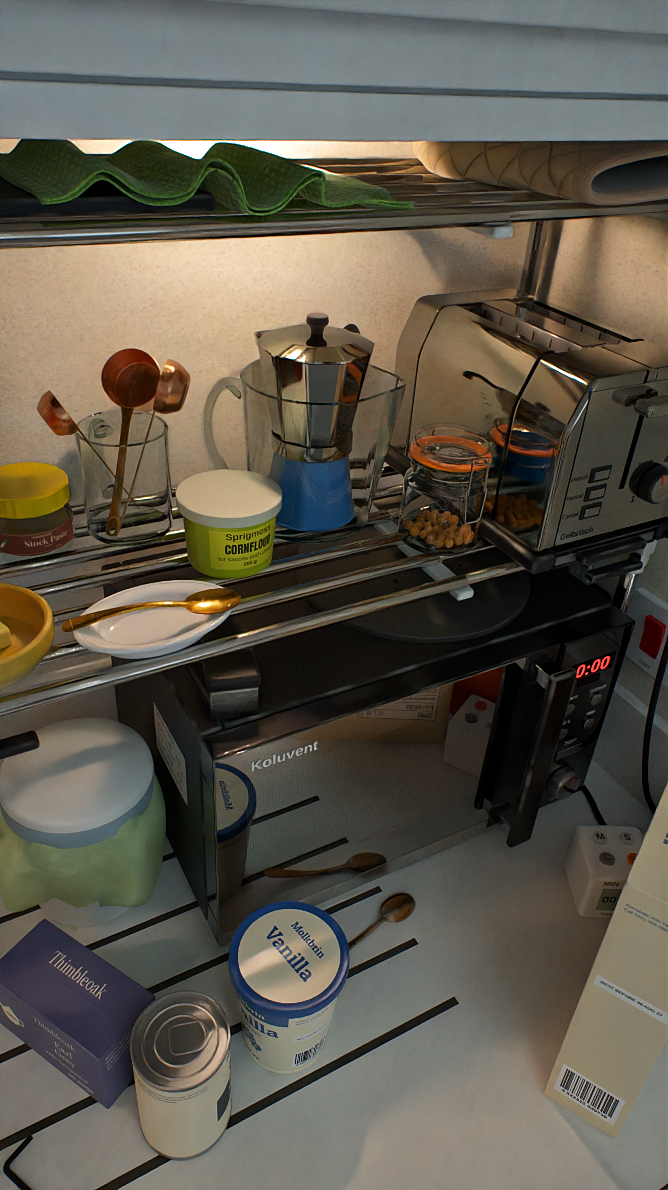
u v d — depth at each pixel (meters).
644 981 0.592
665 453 0.757
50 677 0.951
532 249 0.910
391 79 0.441
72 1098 0.694
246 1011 0.675
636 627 0.939
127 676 0.612
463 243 0.924
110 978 0.700
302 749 0.700
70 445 0.826
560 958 0.824
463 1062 0.736
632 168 0.708
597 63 0.495
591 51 0.489
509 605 0.844
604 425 0.697
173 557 0.741
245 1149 0.670
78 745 0.777
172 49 0.386
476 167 0.670
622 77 0.508
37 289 0.738
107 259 0.753
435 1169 0.666
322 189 0.518
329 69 0.424
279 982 0.662
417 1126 0.691
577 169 0.608
